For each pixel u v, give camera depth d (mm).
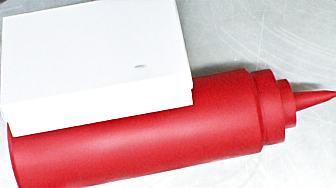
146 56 488
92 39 507
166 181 543
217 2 557
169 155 498
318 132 547
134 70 480
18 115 476
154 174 544
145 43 498
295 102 515
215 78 507
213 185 543
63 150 490
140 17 518
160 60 484
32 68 492
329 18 556
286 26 555
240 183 543
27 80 485
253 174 544
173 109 494
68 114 482
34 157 490
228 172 544
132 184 543
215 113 493
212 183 543
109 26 514
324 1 557
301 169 545
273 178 544
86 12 528
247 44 554
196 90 500
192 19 555
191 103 490
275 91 499
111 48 498
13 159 490
